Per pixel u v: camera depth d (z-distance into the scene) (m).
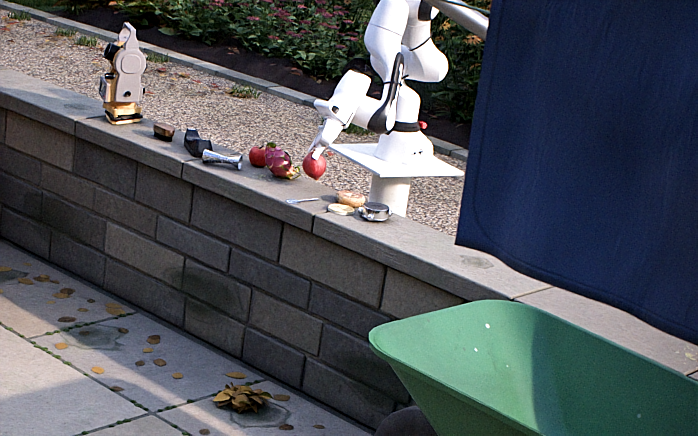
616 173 1.150
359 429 4.080
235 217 4.287
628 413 3.272
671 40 1.080
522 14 1.173
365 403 4.078
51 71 7.371
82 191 4.802
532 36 1.174
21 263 4.991
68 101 4.913
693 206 1.096
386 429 3.514
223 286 4.398
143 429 3.930
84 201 4.806
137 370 4.280
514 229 1.235
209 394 4.183
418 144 4.662
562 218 1.191
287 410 4.141
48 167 4.912
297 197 4.143
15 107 4.920
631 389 3.275
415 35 4.411
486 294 3.636
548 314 3.457
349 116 4.172
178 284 4.550
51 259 5.020
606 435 3.302
